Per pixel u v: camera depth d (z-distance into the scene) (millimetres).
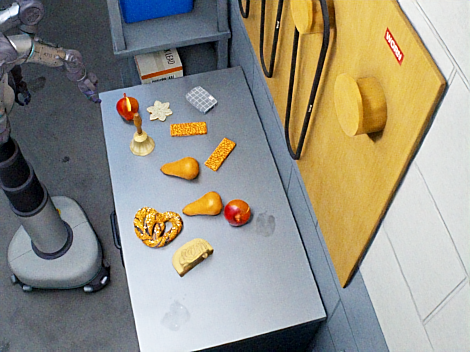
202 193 1669
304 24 980
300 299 1499
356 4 869
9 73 1473
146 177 1694
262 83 1709
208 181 1692
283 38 1324
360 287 1178
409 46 730
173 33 1974
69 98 2964
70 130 2848
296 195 1575
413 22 733
